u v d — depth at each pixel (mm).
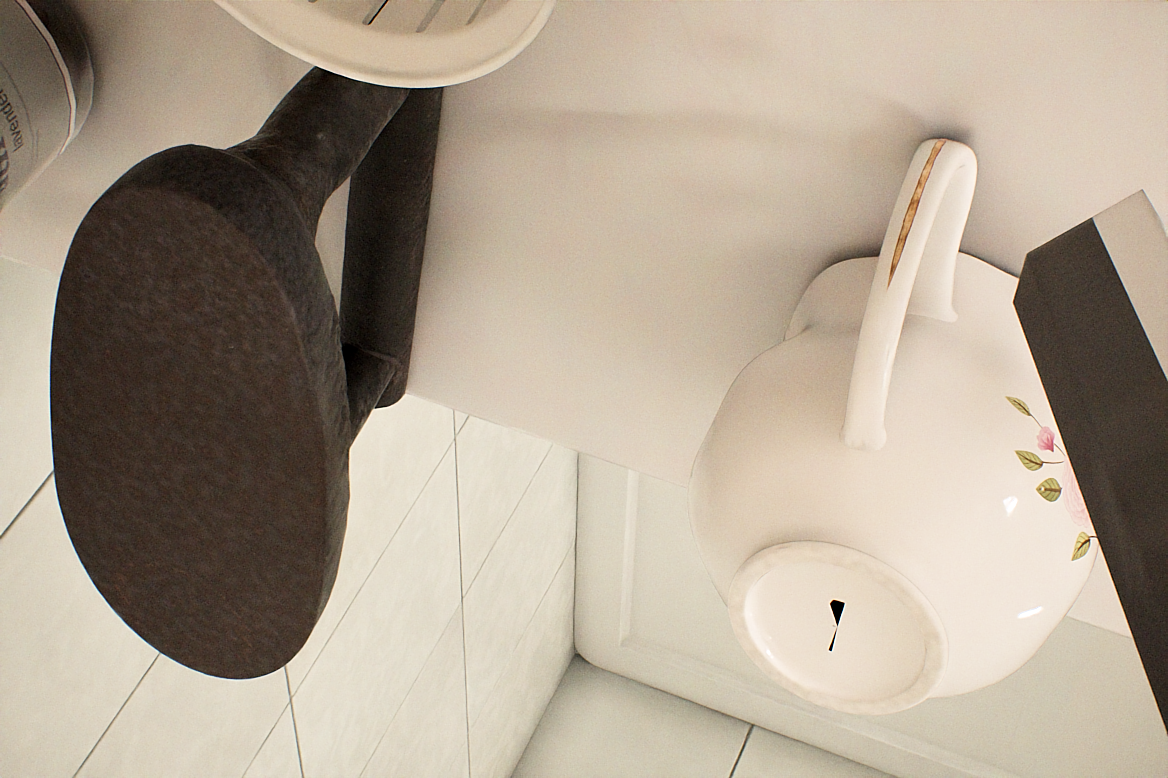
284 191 373
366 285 487
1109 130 386
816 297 433
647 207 449
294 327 369
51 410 421
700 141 429
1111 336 99
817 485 378
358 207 469
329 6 321
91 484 435
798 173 425
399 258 480
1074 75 380
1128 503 89
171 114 492
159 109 493
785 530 382
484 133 454
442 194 473
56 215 540
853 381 373
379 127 415
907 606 372
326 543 416
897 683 388
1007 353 402
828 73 403
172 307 380
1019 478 375
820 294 432
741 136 424
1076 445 96
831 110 409
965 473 373
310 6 320
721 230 445
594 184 451
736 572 386
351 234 479
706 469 401
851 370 385
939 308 405
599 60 425
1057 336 102
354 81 409
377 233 472
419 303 505
